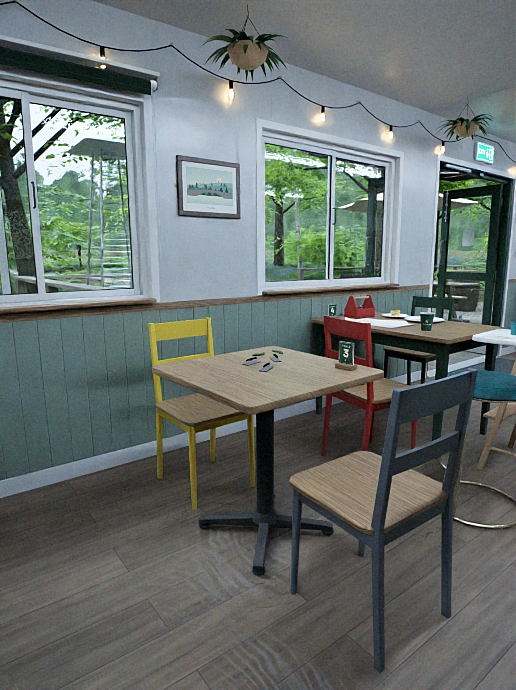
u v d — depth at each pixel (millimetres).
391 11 2273
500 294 5278
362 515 1295
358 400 2449
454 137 4181
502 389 1880
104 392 2502
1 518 2067
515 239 5250
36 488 2347
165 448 2793
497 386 1899
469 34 2501
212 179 2695
